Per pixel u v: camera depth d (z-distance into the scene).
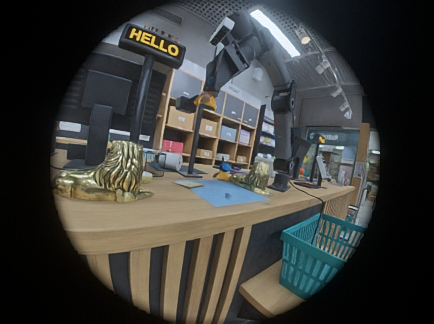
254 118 2.957
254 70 3.364
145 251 0.208
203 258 0.282
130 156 0.238
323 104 4.372
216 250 0.321
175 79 1.917
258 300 0.365
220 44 2.697
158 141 2.023
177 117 2.045
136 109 0.377
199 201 0.319
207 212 0.269
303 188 0.787
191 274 0.282
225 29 0.306
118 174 0.229
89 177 0.214
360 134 3.084
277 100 0.545
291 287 0.402
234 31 0.332
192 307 0.289
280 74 0.480
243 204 0.351
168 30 2.105
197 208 0.279
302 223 0.511
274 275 0.477
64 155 0.492
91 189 0.213
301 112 4.975
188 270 0.292
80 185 0.206
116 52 1.591
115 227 0.167
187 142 2.354
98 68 0.379
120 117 0.478
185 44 2.318
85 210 0.183
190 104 0.669
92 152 0.406
